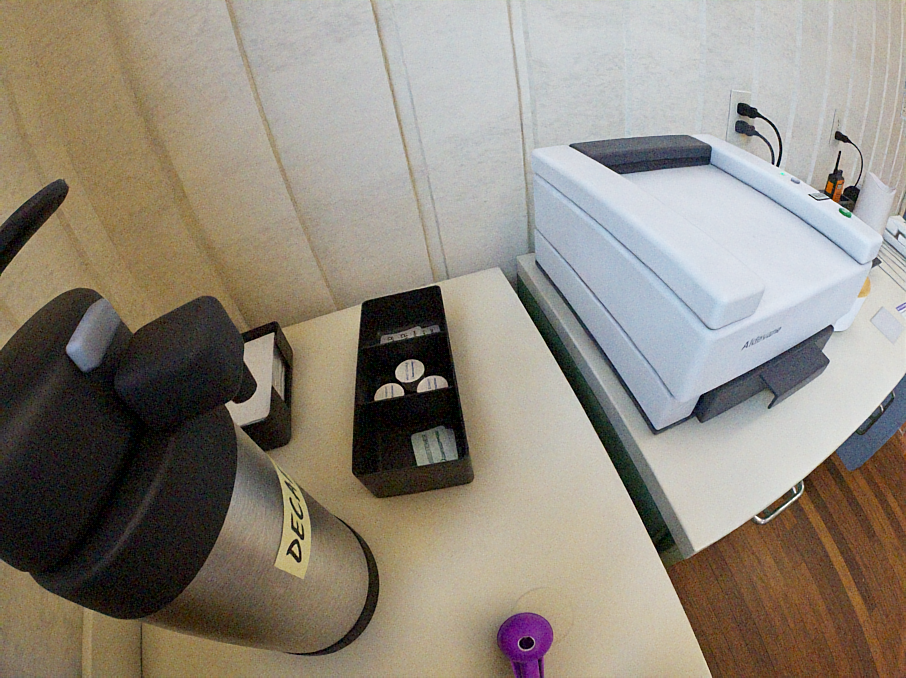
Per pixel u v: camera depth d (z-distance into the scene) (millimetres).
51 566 69
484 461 382
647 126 533
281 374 500
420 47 399
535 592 278
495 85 454
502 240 632
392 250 597
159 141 383
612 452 436
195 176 427
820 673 451
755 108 484
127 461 110
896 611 415
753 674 573
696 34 428
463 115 476
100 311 100
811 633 573
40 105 234
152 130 368
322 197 509
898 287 417
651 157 449
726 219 352
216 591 131
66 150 310
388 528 342
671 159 453
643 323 335
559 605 265
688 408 342
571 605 263
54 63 216
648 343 335
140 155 374
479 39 404
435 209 568
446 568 306
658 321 308
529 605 270
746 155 416
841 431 293
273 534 174
